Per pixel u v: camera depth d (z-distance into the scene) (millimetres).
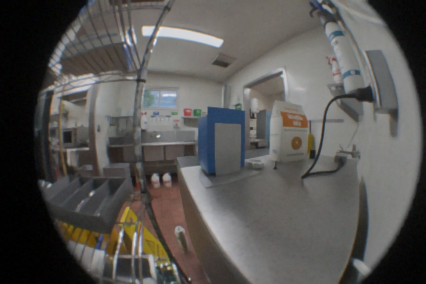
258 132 3664
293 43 1108
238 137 313
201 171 324
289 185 218
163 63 1773
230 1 627
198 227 171
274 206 153
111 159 1428
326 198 139
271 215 132
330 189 163
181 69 2146
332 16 135
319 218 100
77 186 112
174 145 1952
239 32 1161
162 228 903
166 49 1373
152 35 219
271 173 301
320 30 688
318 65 904
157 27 219
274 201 167
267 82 2903
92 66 108
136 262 154
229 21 952
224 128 289
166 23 824
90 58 82
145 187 259
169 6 208
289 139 397
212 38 1236
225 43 1420
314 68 962
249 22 952
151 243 460
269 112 3425
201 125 312
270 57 1532
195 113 2488
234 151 309
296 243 74
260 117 3551
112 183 213
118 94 1636
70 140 765
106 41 83
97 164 925
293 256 59
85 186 124
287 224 108
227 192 207
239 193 203
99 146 1042
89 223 53
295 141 404
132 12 412
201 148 319
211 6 691
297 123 401
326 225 83
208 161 275
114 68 173
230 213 144
